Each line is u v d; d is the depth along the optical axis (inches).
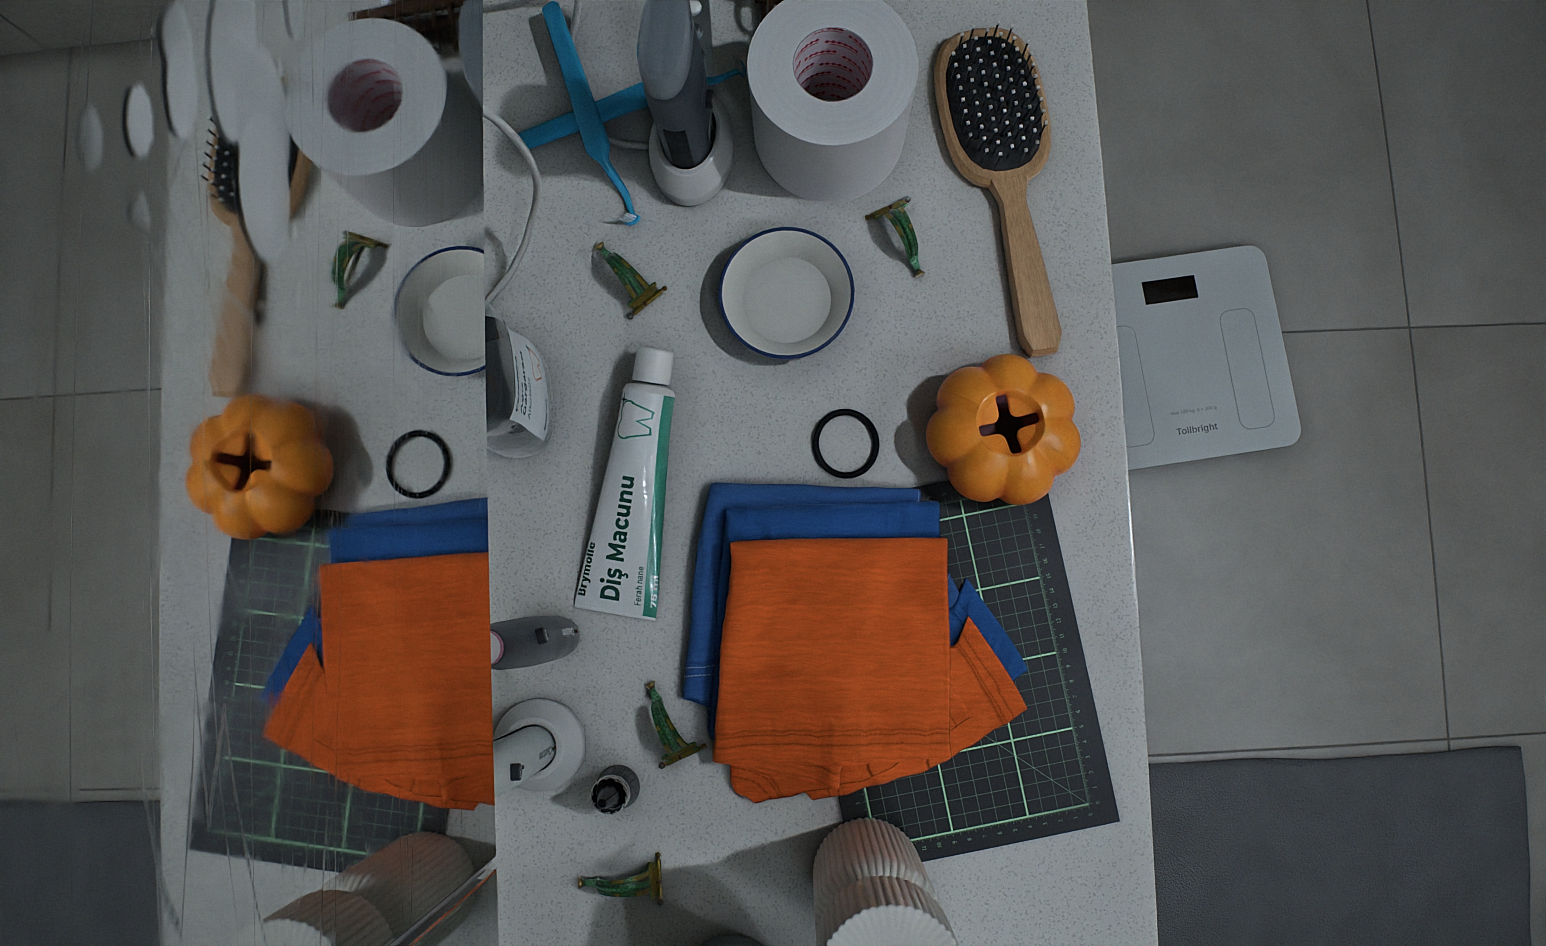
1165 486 62.18
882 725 27.63
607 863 28.27
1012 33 29.51
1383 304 62.66
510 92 30.36
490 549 29.16
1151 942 27.54
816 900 23.98
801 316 29.26
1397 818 59.69
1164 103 64.30
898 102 25.88
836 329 28.53
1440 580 61.04
